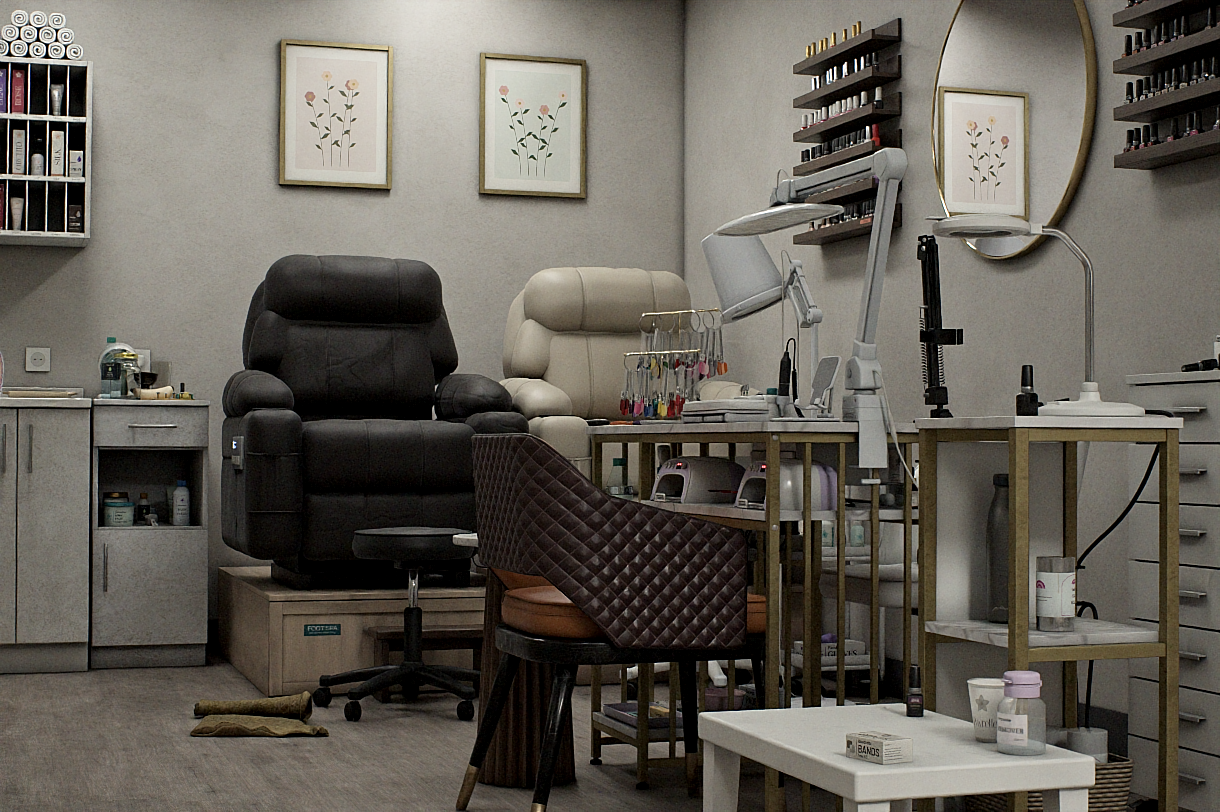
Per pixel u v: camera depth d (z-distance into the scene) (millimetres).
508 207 7166
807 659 3463
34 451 6048
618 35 7320
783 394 4219
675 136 7386
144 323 6730
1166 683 2764
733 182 6901
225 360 6819
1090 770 2432
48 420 6063
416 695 5587
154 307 6742
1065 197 4715
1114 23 4378
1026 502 2694
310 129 6920
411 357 6304
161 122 6763
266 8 6890
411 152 7051
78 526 6086
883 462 3491
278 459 5589
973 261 5207
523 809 3871
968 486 2984
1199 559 3514
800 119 6334
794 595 6105
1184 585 3557
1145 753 3669
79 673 6092
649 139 7351
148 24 6754
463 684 5161
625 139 7320
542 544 3460
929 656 2949
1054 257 4807
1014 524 2691
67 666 6132
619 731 4235
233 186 6840
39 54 6347
